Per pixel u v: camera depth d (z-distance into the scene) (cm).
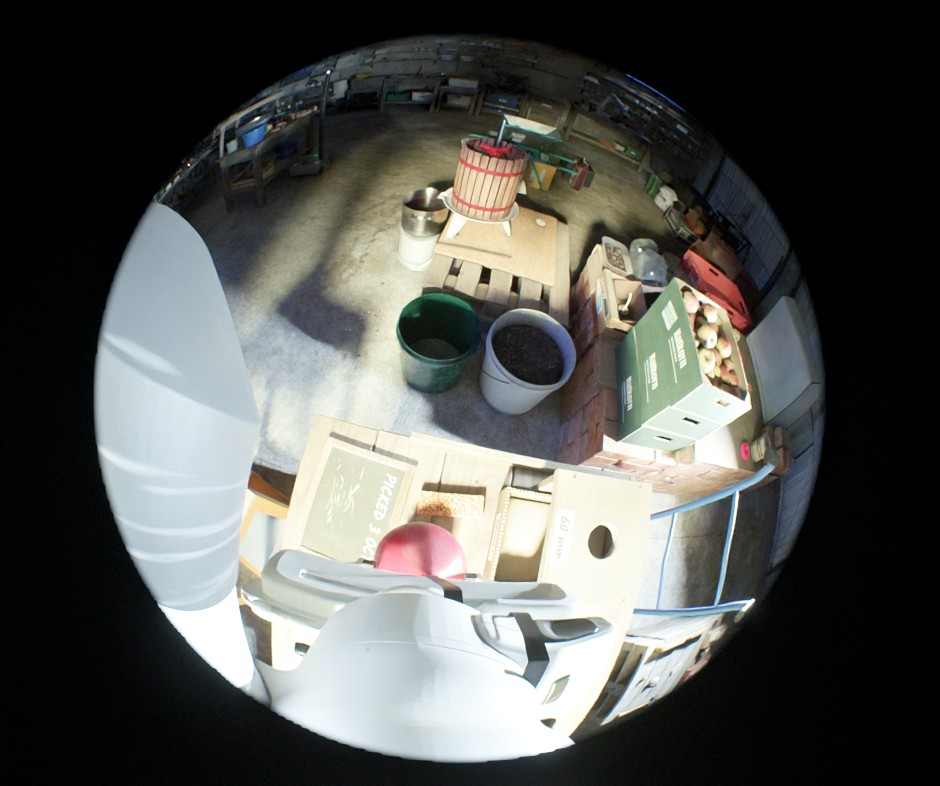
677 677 64.6
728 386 80.1
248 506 59.2
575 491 51.6
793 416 98.3
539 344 145.1
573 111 306.0
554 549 47.3
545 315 143.2
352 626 8.7
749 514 157.0
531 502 63.4
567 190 267.7
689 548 143.2
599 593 44.6
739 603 33.4
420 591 15.3
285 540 54.4
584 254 222.9
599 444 114.5
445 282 155.8
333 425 65.6
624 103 263.3
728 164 203.1
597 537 61.8
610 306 123.2
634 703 60.6
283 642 43.7
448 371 140.3
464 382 164.6
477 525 61.9
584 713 31.1
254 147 137.7
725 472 114.8
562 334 143.7
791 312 88.5
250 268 176.7
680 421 91.7
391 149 262.9
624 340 121.9
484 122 341.4
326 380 154.4
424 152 264.4
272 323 162.5
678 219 264.3
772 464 39.5
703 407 80.2
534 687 7.3
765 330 121.4
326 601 14.0
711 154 242.2
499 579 56.3
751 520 155.0
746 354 138.0
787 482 162.6
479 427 156.5
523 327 149.5
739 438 110.8
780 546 128.6
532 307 155.3
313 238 192.7
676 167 349.1
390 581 18.9
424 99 331.4
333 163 242.6
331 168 237.5
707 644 68.8
